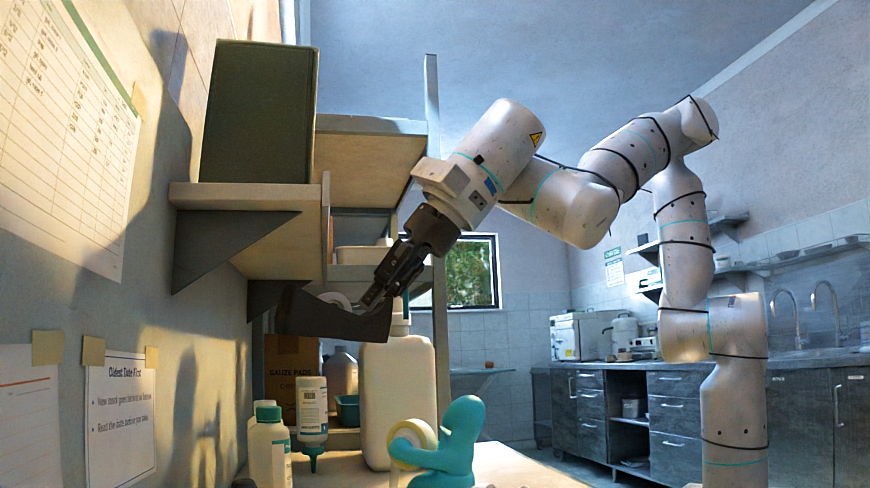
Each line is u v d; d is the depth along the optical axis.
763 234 2.816
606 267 4.692
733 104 3.055
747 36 2.666
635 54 2.936
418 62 3.019
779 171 2.685
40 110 0.222
